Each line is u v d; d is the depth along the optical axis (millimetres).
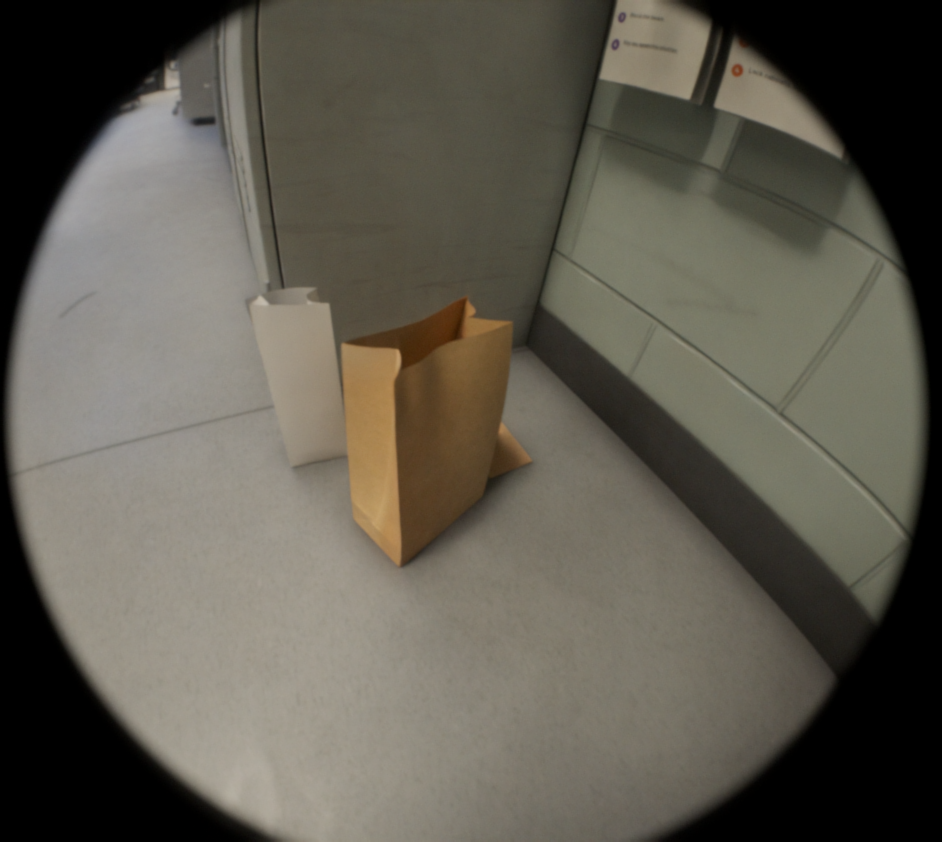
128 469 505
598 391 697
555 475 602
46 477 468
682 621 460
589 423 698
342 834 280
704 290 490
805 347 401
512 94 494
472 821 302
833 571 415
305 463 553
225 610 403
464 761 338
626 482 610
